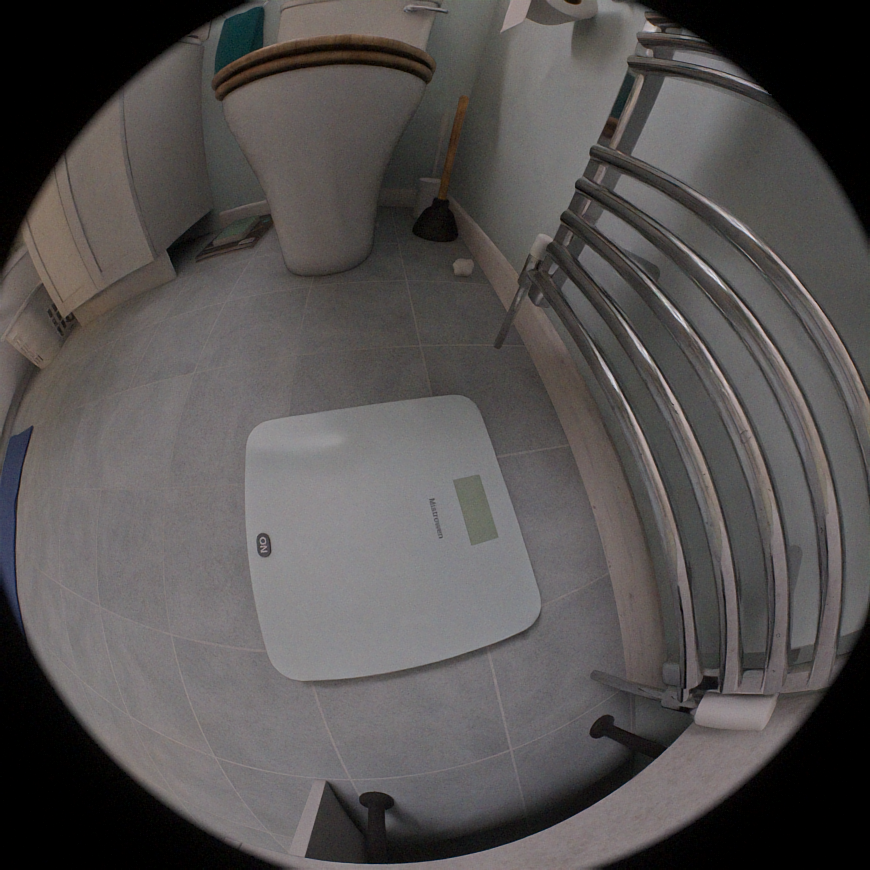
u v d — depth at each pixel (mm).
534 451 358
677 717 102
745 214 69
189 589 184
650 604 213
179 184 277
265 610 188
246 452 261
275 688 159
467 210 627
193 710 93
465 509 280
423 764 136
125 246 227
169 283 418
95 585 107
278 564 215
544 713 185
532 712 186
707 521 110
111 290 300
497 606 234
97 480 182
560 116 202
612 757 125
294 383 342
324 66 80
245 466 253
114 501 186
